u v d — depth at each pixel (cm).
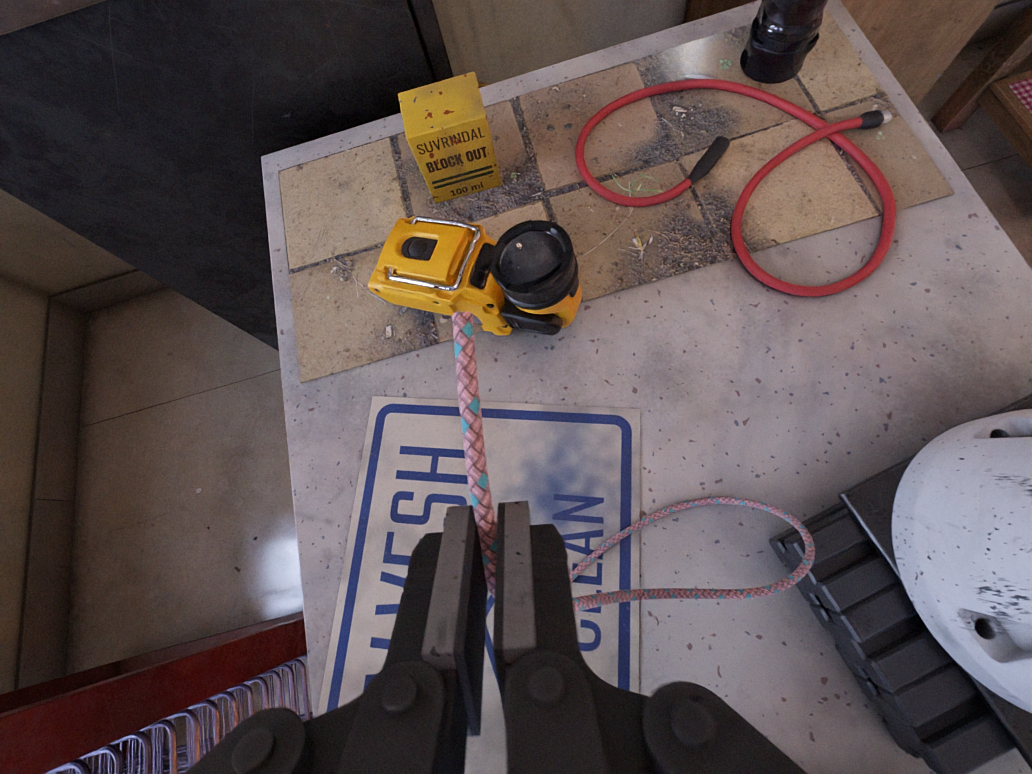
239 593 112.1
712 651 29.1
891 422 31.7
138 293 141.4
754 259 36.5
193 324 137.1
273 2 37.8
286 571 112.2
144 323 139.5
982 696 23.3
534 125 42.9
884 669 24.4
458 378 9.8
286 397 38.1
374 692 6.9
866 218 36.1
